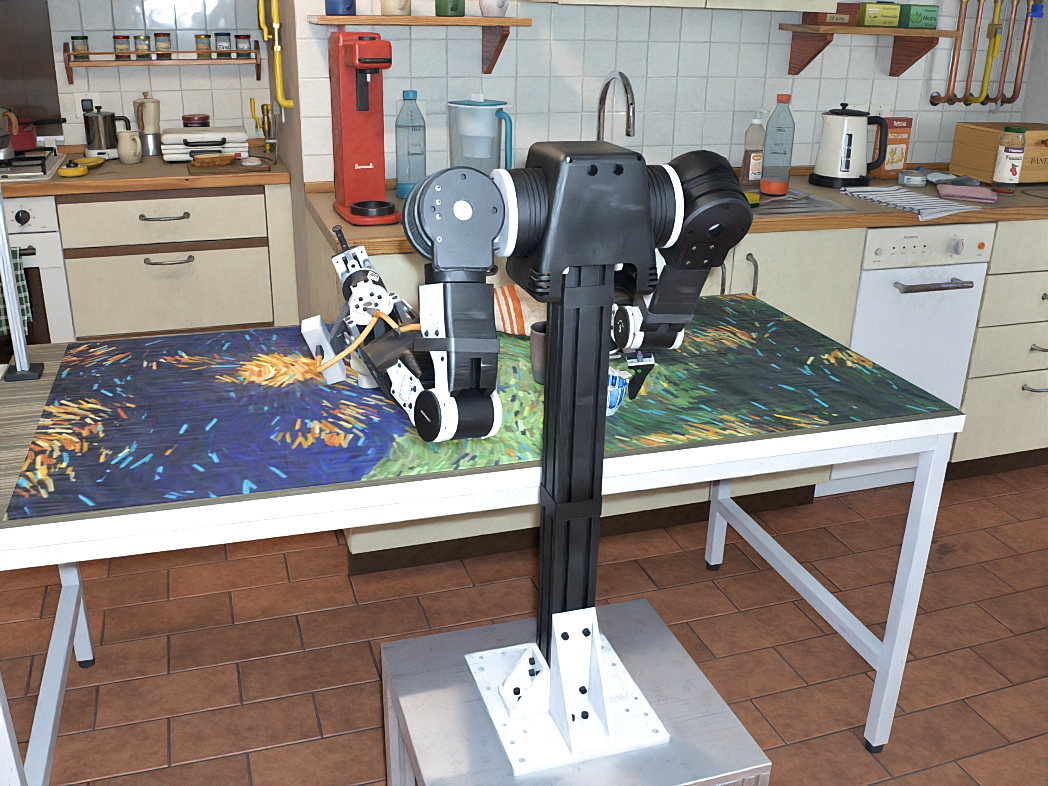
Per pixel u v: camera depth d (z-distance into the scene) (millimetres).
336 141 2346
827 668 2201
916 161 3233
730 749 1291
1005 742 1973
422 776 1237
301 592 2448
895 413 1665
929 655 2250
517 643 1502
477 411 1071
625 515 2727
